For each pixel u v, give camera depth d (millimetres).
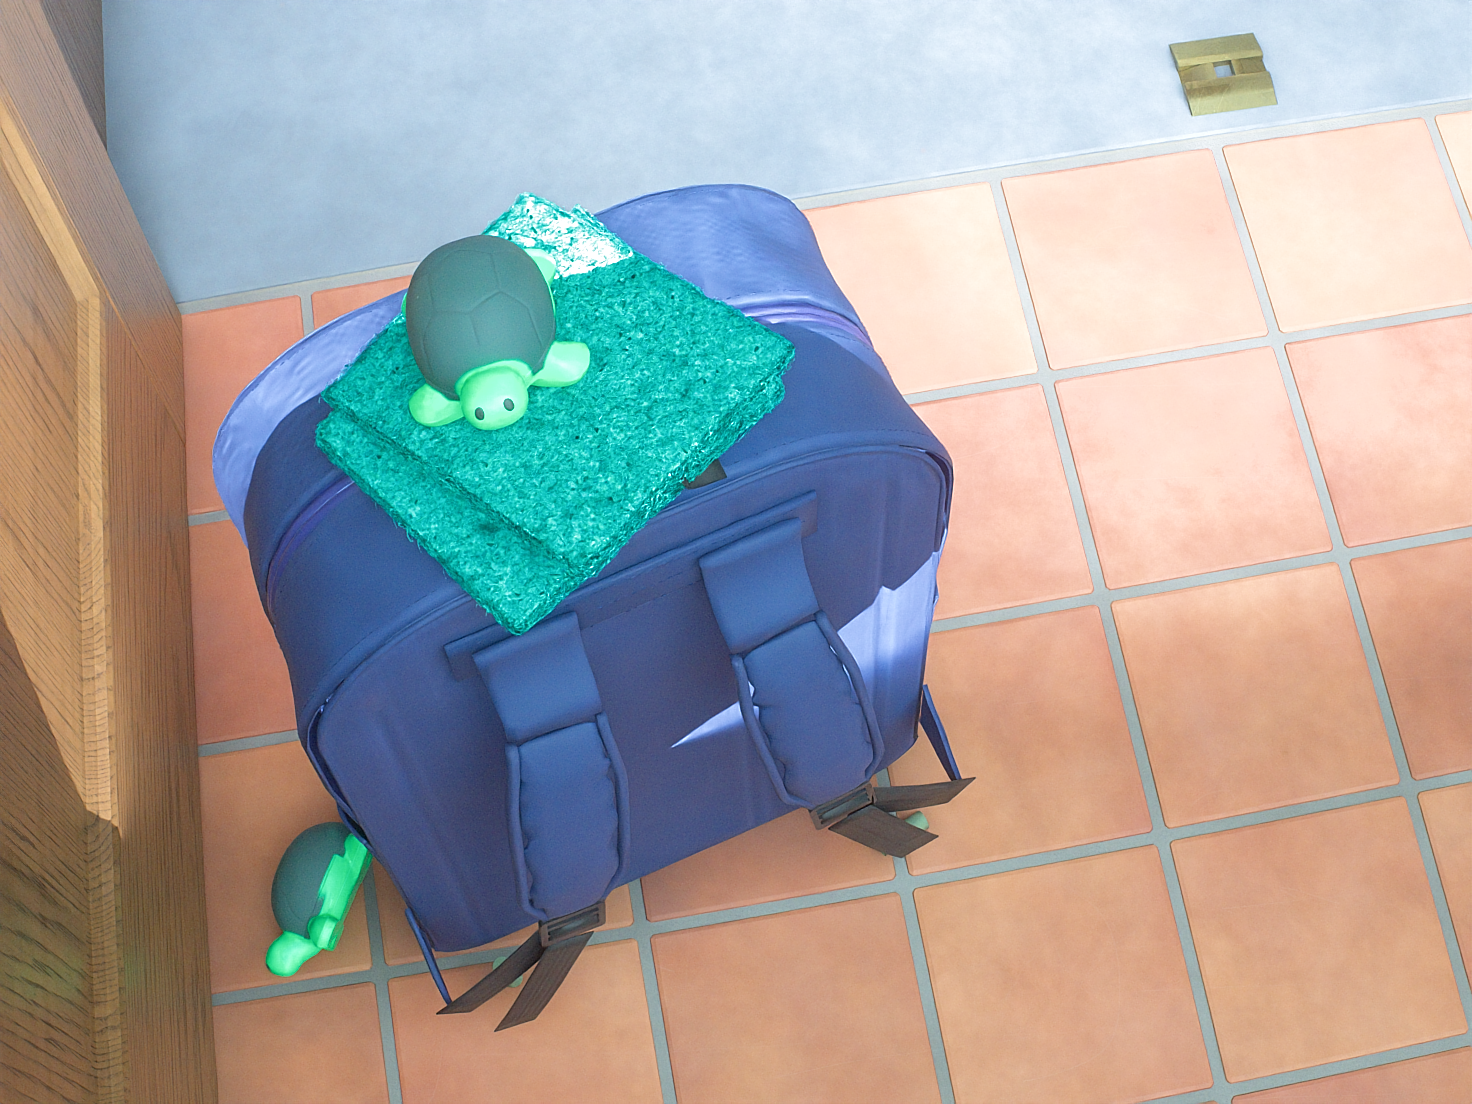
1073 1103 1270
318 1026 1298
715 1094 1278
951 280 1488
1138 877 1323
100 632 1176
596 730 1004
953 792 1260
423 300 904
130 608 1235
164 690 1291
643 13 1581
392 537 944
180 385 1448
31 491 1107
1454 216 1500
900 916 1318
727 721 1162
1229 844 1329
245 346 1481
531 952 1188
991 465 1433
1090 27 1568
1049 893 1321
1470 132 1527
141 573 1273
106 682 1167
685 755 1179
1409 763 1347
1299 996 1291
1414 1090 1266
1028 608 1395
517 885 1072
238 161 1540
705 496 940
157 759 1250
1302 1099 1267
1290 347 1462
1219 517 1415
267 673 1388
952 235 1502
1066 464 1434
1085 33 1566
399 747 1020
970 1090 1275
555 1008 1300
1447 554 1401
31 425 1122
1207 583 1398
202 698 1382
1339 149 1523
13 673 1034
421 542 940
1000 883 1324
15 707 1030
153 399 1364
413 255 1506
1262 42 1560
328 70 1569
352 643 942
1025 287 1486
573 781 1012
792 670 1020
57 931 1045
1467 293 1476
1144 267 1488
